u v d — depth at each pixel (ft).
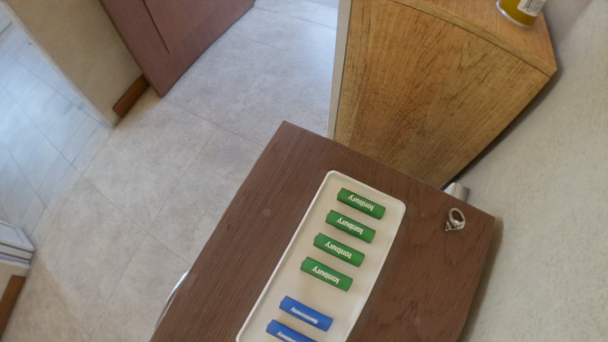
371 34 1.102
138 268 3.296
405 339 0.738
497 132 1.154
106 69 3.637
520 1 0.730
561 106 0.712
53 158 4.104
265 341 0.744
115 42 3.549
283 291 0.812
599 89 0.502
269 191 0.963
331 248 0.819
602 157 0.450
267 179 0.982
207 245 0.885
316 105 4.338
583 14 0.606
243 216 0.927
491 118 1.111
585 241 0.429
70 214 3.622
